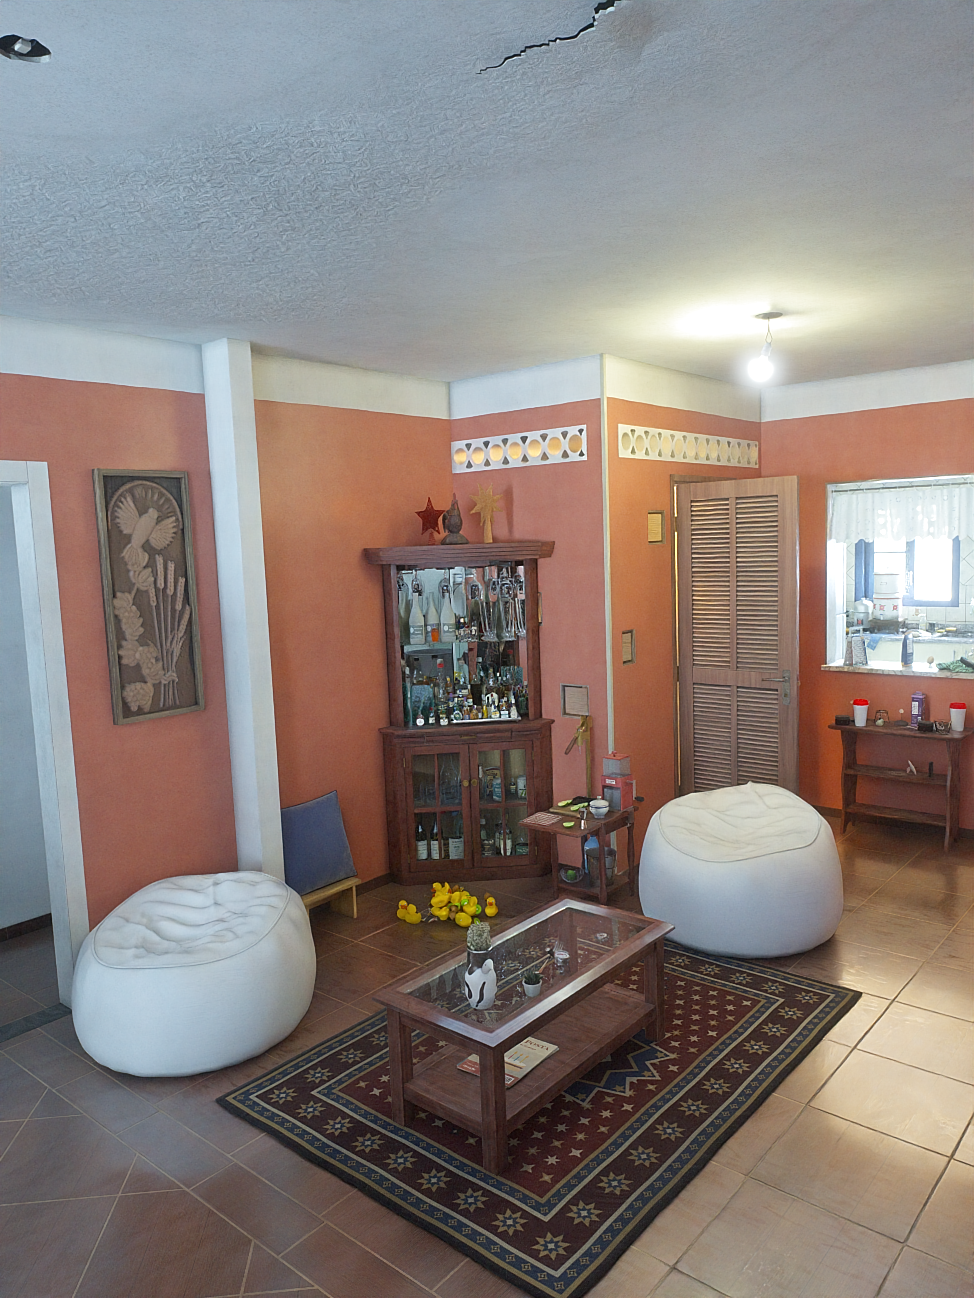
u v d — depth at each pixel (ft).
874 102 6.649
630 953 10.552
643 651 16.780
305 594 15.267
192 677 13.693
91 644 12.581
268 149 7.054
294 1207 8.746
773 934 13.151
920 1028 11.449
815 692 19.867
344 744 16.053
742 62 6.011
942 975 12.771
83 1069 11.231
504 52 5.779
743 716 17.025
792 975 12.867
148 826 13.342
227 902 12.340
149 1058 10.751
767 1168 9.038
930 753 18.512
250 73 5.918
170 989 10.749
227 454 13.504
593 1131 9.672
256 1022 11.077
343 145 7.033
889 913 14.887
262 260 9.759
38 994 13.204
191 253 9.443
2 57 5.620
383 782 16.792
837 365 17.363
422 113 6.557
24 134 6.652
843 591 21.871
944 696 18.226
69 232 8.698
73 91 6.063
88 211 8.186
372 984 13.128
